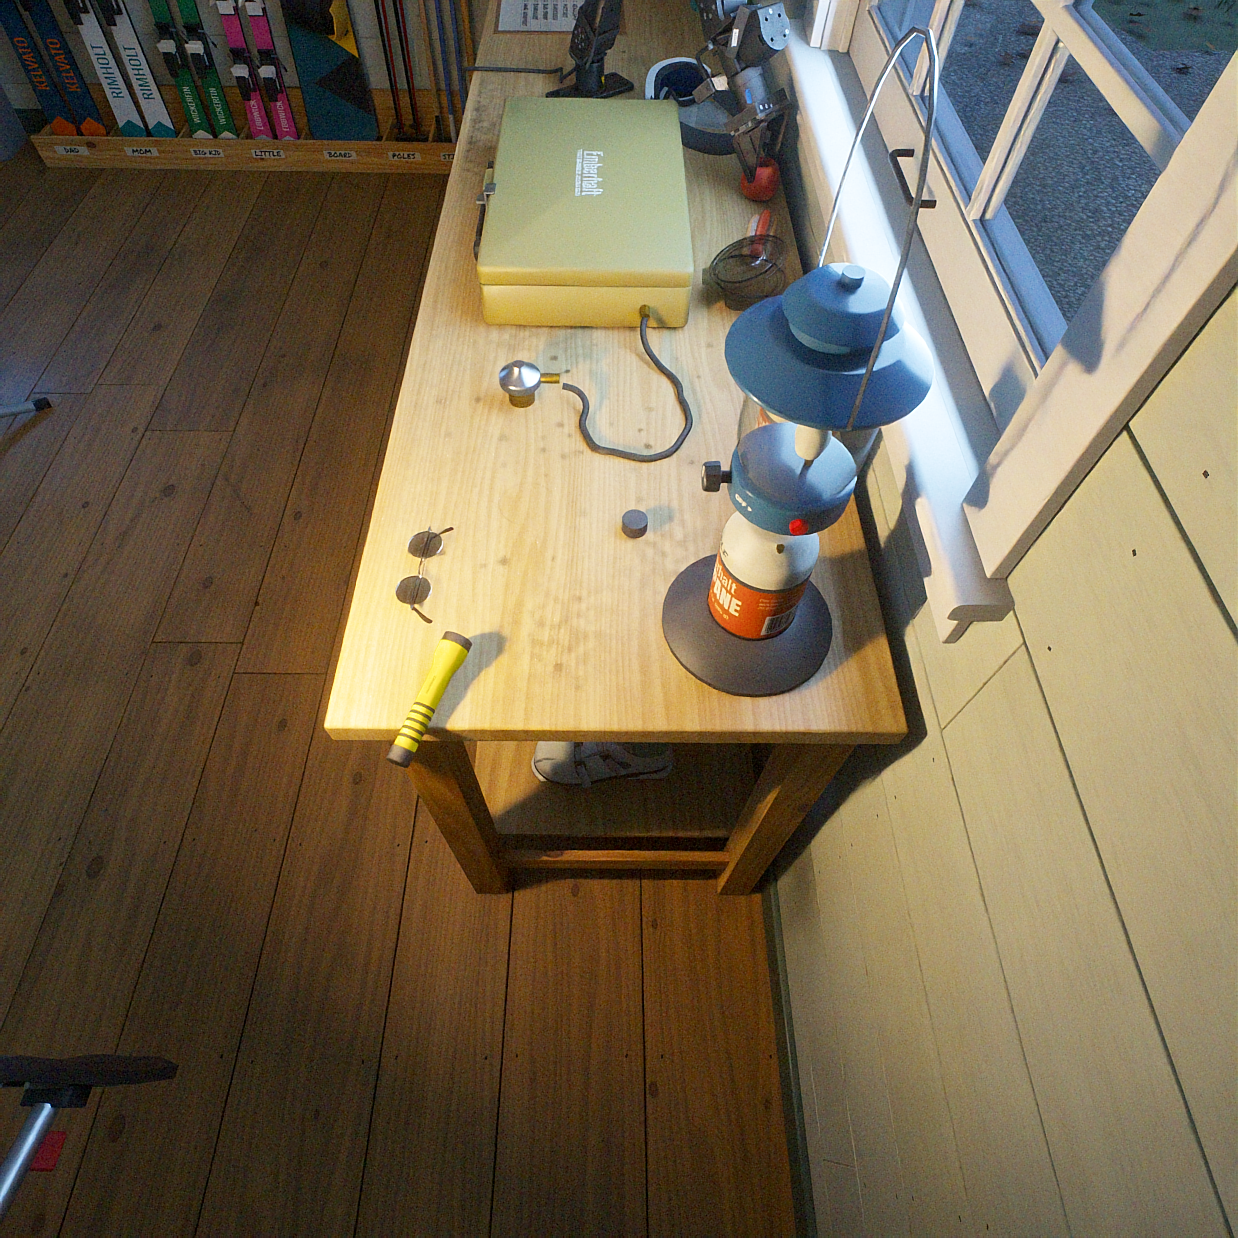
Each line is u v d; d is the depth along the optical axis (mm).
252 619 1936
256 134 3131
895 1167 900
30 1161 791
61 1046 1414
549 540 947
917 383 541
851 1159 1055
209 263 2774
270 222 2928
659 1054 1424
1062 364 556
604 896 1578
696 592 866
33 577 1995
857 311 507
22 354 2480
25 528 2084
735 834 1382
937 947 793
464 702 822
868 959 995
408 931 1534
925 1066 819
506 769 1511
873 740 831
